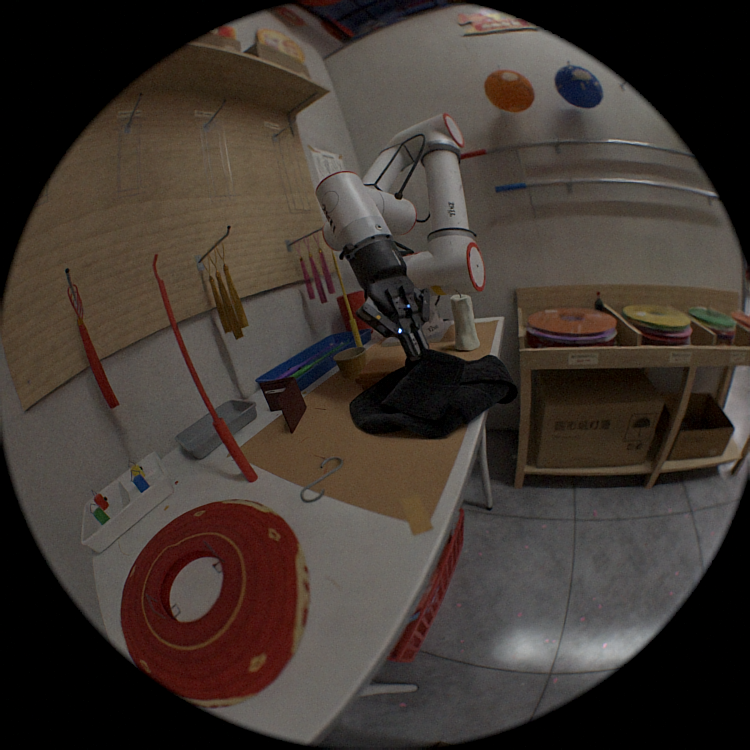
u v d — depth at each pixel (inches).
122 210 10.85
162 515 9.44
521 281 37.65
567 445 30.53
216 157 17.14
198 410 19.33
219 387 21.30
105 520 7.37
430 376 12.96
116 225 10.80
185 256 17.08
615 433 25.88
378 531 7.70
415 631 15.71
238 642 3.60
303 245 29.40
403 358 18.27
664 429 24.78
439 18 13.19
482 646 16.14
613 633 9.21
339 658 3.67
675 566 10.33
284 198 26.00
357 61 25.66
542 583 20.94
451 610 22.11
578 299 33.23
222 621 4.16
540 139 23.74
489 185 32.31
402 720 8.56
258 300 24.99
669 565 11.25
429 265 21.27
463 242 19.61
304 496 10.00
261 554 6.80
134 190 11.16
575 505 29.25
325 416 16.26
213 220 18.83
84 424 10.15
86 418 10.37
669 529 15.56
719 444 14.17
